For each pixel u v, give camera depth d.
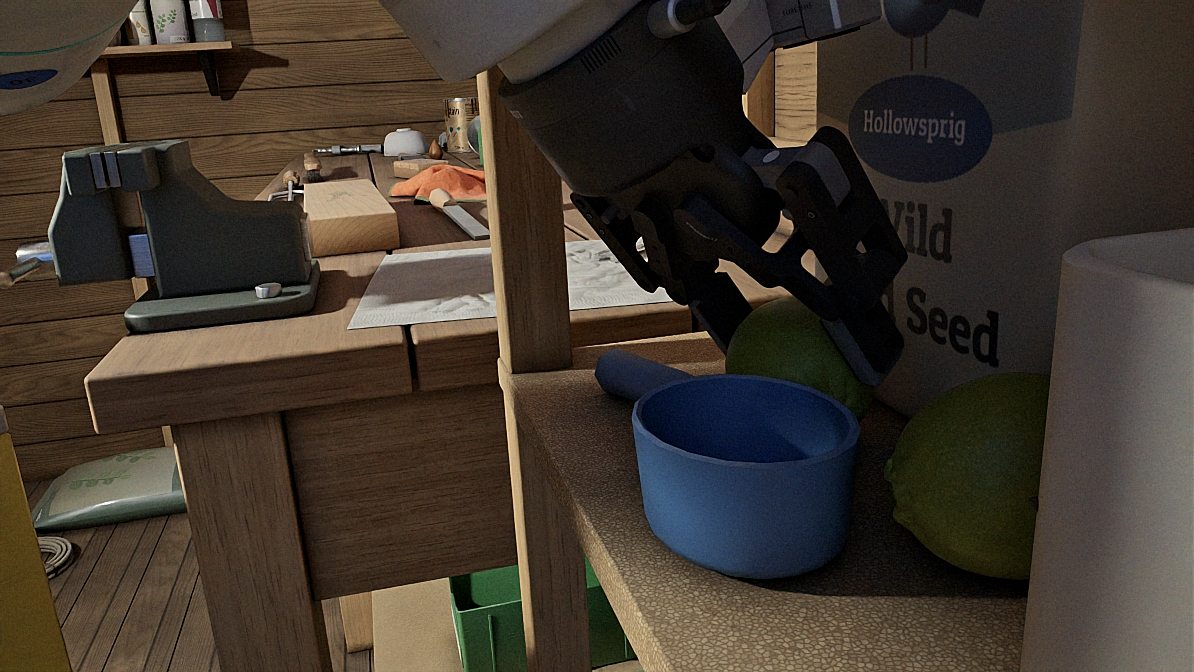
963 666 0.228
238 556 0.593
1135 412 0.136
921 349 0.363
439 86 2.535
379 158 2.114
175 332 0.605
